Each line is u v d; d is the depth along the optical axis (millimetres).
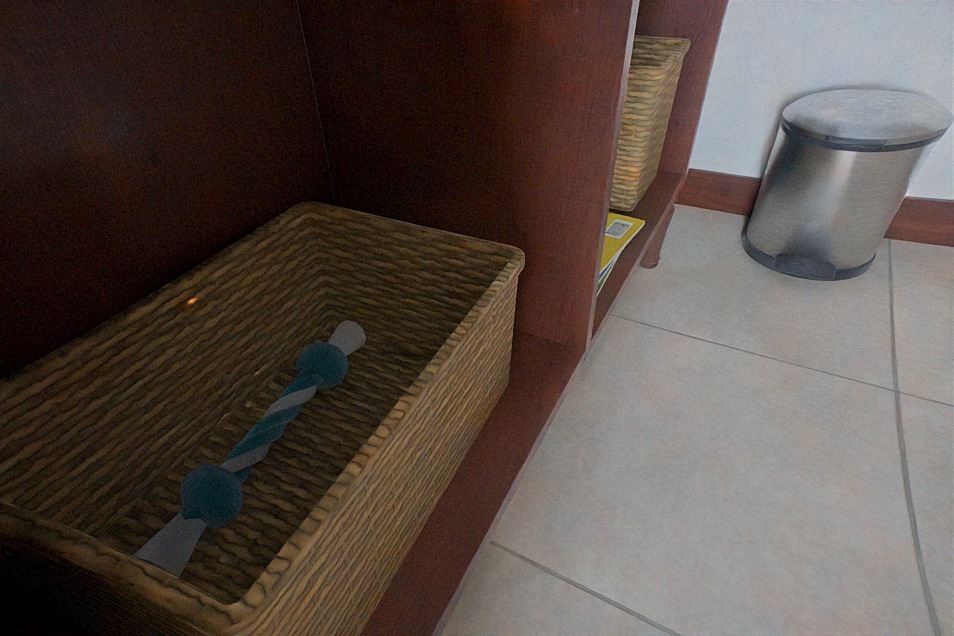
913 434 753
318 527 287
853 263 1001
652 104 763
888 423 766
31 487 401
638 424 765
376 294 591
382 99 565
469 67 505
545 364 597
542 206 544
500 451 509
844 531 647
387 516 376
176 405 483
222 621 254
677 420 770
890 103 909
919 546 640
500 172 545
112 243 456
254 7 514
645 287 1015
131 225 465
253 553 434
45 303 428
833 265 980
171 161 480
